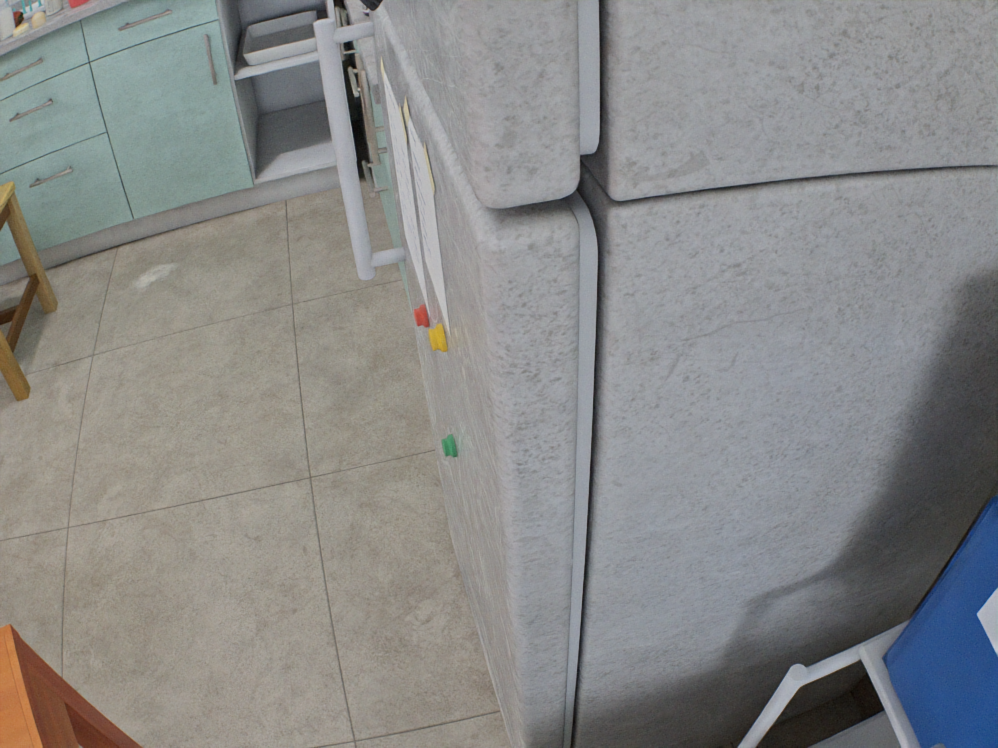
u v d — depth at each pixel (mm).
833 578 759
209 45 1906
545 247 379
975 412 616
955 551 877
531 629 642
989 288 496
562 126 334
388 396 1776
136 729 1204
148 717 1224
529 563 568
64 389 1862
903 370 532
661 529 583
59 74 1823
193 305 2068
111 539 1516
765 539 645
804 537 667
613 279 404
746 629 780
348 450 1669
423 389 1786
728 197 384
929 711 534
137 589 1427
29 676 545
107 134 2021
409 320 1957
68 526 1542
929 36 332
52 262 2294
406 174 688
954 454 657
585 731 872
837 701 1188
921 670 548
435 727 1225
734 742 1163
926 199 417
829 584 767
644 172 361
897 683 588
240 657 1324
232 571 1460
